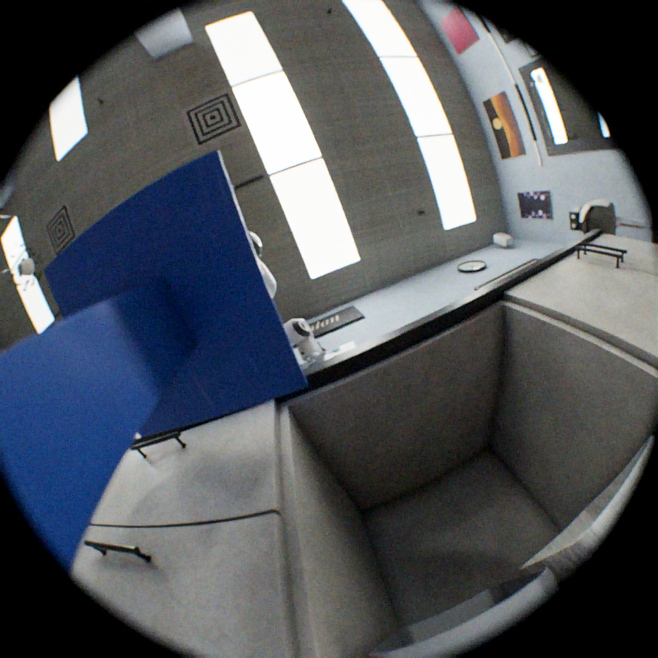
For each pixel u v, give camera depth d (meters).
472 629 0.075
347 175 2.100
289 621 0.108
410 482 0.621
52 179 1.317
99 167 1.501
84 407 0.094
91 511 0.065
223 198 0.226
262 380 0.319
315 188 2.101
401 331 0.436
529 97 1.099
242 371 0.309
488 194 2.362
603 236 0.421
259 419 0.385
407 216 2.353
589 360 0.231
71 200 1.528
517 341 0.414
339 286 2.535
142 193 0.201
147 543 0.190
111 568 0.143
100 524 0.218
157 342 0.199
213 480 0.284
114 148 1.471
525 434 0.444
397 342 0.432
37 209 1.374
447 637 0.078
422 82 1.694
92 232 0.200
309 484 0.319
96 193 1.610
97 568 0.136
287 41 1.340
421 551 0.458
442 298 1.840
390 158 2.078
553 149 1.252
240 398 0.324
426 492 0.625
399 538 0.522
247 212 2.090
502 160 2.014
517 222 2.325
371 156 2.048
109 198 1.683
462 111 1.881
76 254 0.203
